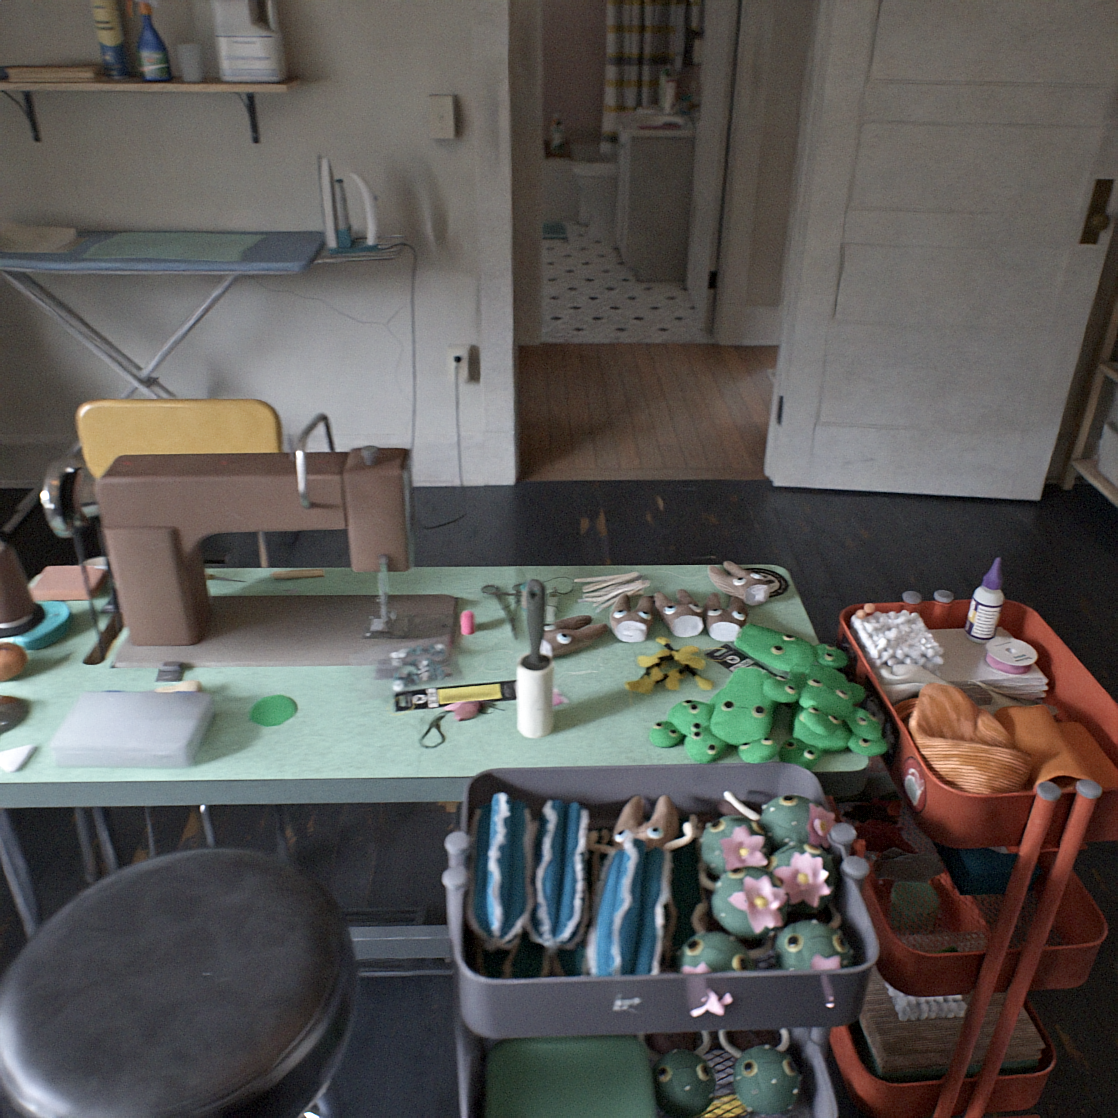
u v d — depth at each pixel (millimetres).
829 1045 1788
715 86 4894
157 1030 965
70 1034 960
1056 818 1258
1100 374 3463
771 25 4325
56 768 1284
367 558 1445
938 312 3306
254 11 2827
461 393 3512
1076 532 3404
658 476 3737
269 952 1041
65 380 3445
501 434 3566
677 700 1415
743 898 1089
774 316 4952
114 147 3089
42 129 3058
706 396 4422
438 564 3183
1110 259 3352
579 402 4348
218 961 1034
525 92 4424
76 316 3115
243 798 1283
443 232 3243
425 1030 1805
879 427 3510
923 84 2979
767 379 4608
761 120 4510
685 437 4043
